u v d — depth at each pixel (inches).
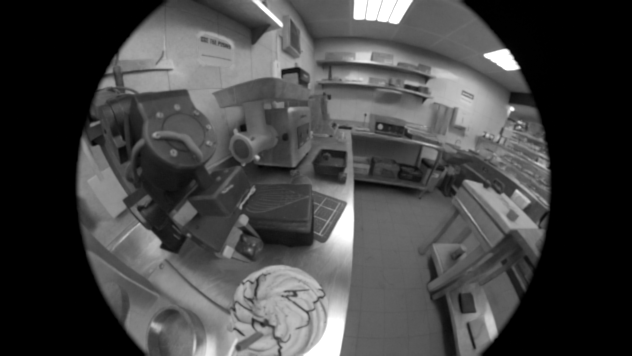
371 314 26.99
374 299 30.73
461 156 54.96
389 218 59.57
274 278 4.03
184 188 3.90
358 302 30.65
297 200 11.13
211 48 11.82
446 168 74.32
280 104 39.24
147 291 3.95
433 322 19.74
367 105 70.56
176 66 8.57
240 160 16.23
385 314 26.19
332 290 8.32
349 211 15.61
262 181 21.40
